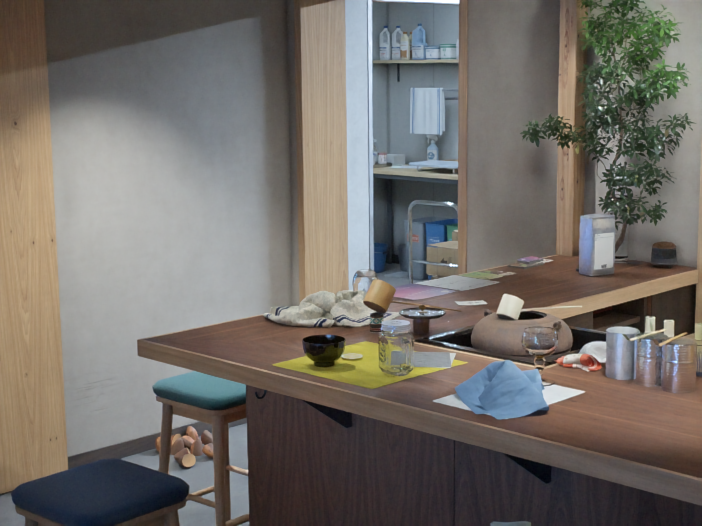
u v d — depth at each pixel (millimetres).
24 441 5017
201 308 5657
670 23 4250
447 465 3005
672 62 4459
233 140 5684
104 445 5355
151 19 5288
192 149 5521
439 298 3969
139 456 5442
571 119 4699
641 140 4588
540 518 2824
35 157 4912
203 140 5560
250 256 5835
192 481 5110
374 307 3479
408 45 9912
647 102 4368
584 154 4762
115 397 5368
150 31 5291
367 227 6385
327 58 5914
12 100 4813
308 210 5933
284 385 3015
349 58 6159
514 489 2867
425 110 9726
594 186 4757
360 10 6178
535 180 4948
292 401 3377
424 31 9815
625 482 2354
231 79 5637
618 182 4450
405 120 10246
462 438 2630
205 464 5324
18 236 4896
